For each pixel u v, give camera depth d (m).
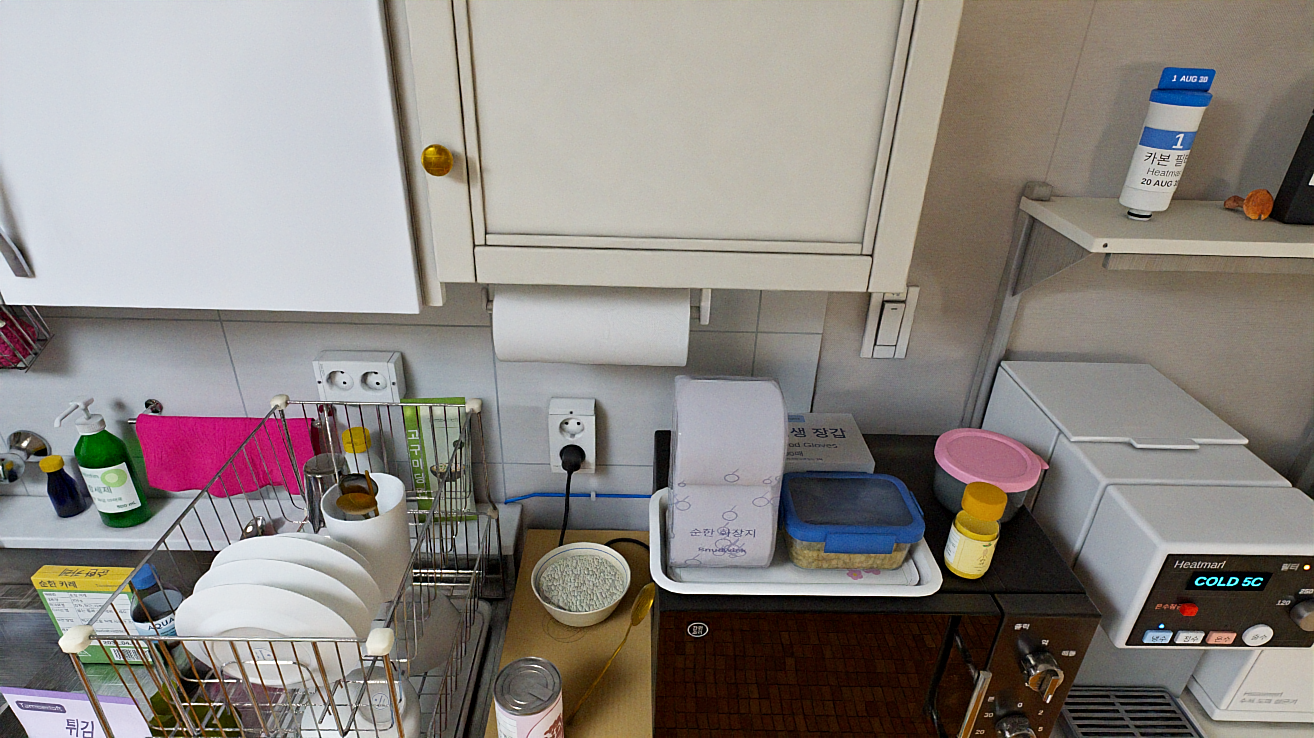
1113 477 0.860
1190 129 0.853
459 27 0.645
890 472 0.941
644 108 0.685
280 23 0.641
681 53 0.663
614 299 0.860
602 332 0.860
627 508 1.269
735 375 1.148
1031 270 1.007
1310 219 0.917
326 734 0.814
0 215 0.718
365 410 1.168
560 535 1.112
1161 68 0.951
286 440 1.023
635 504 1.266
